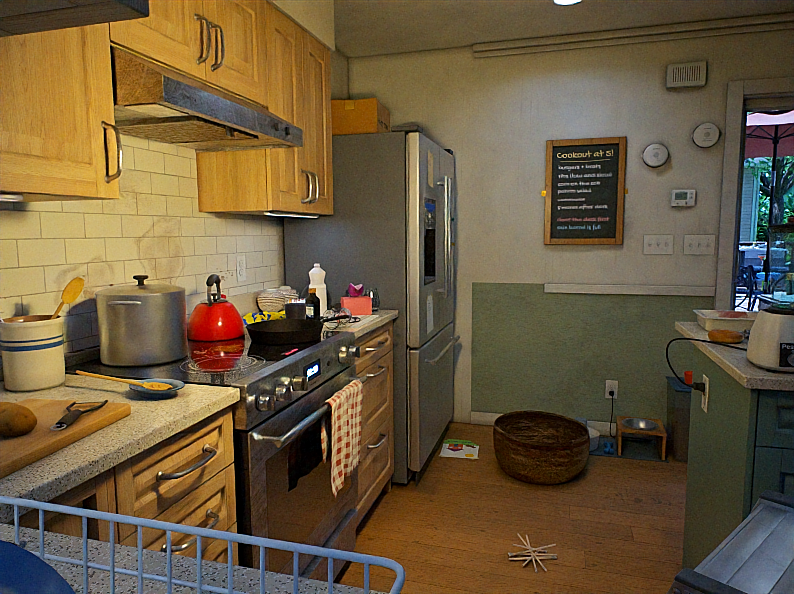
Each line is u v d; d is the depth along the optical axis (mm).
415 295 2689
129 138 1855
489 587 2039
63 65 1230
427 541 2344
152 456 1103
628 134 3321
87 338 1710
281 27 2168
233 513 1388
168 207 2048
